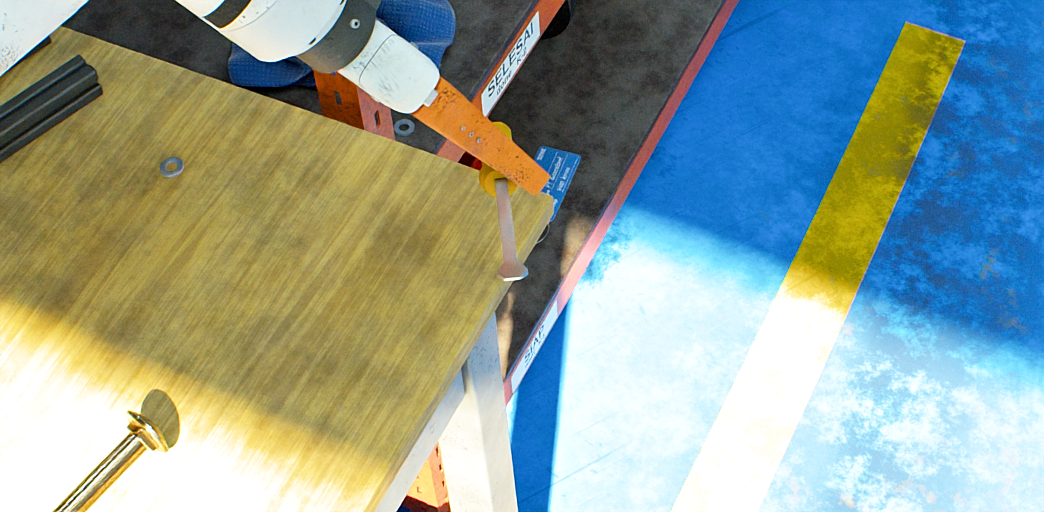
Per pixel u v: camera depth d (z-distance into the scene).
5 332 1.272
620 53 2.385
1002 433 2.155
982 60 2.542
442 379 1.232
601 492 2.133
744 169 2.432
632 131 2.299
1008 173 2.409
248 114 1.392
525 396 2.222
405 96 0.921
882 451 2.149
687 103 2.511
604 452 2.167
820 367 2.228
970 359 2.224
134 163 1.367
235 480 1.188
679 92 2.383
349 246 1.306
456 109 0.954
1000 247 2.331
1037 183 2.396
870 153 2.440
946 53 2.553
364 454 1.196
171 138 1.381
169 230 1.324
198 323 1.269
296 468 1.192
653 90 2.341
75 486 1.189
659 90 2.341
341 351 1.249
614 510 2.117
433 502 1.987
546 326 2.162
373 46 0.935
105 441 1.211
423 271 1.289
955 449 2.145
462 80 1.661
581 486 2.139
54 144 1.384
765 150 2.452
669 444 2.170
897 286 2.300
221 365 1.246
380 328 1.260
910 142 2.450
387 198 1.333
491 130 0.986
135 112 1.400
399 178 1.344
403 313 1.267
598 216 2.216
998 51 2.552
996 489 2.107
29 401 1.234
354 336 1.256
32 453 1.207
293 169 1.355
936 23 2.592
